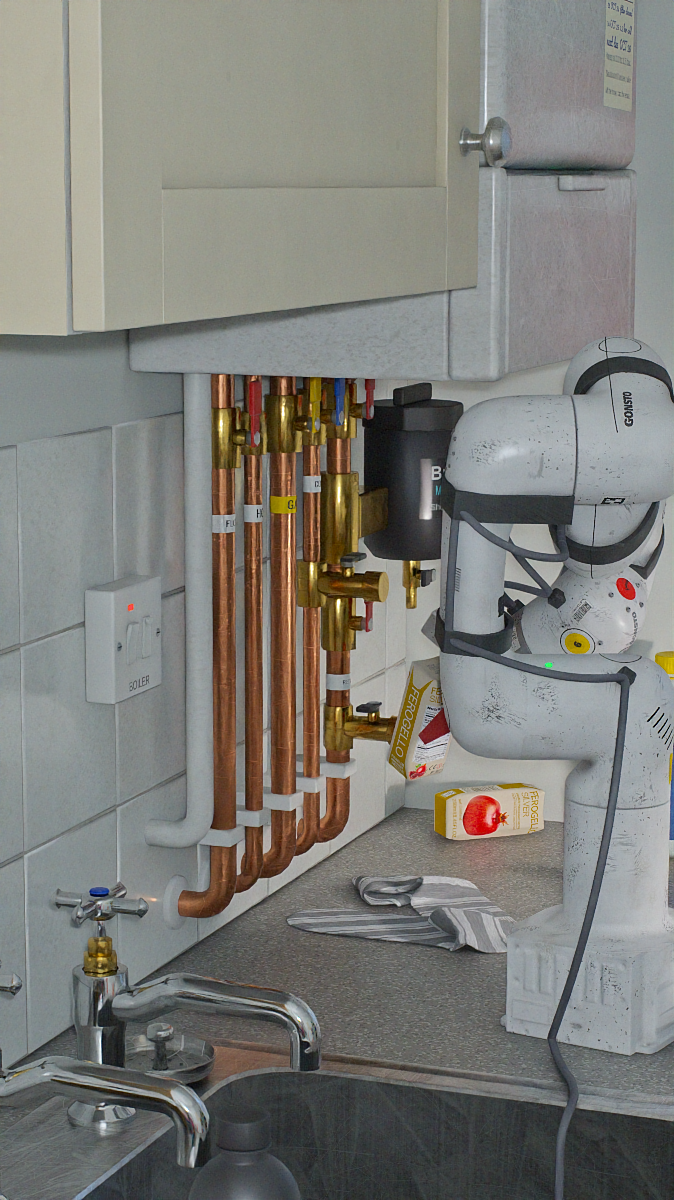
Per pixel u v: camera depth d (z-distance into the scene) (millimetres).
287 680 2195
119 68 1275
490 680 1905
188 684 2032
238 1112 1196
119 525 1988
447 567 1879
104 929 1750
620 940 1935
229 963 2129
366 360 1922
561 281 2029
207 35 1390
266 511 2263
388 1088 1848
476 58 1793
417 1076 1855
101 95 1259
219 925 2219
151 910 2086
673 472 1866
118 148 1279
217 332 1961
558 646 2086
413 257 1696
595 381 1909
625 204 2195
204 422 1997
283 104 1495
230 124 1426
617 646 2075
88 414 1940
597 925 1947
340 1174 1869
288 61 1498
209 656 2029
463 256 1792
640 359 1918
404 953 2157
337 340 1927
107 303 1279
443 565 1906
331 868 2423
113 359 1974
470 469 1861
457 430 1878
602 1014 1912
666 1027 1932
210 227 1390
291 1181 1196
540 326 1983
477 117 1803
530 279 1951
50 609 1888
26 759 1867
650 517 2009
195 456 2000
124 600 1946
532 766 2604
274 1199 1182
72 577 1918
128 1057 1874
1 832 1838
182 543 2100
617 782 1820
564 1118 1778
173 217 1345
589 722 1917
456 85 1756
